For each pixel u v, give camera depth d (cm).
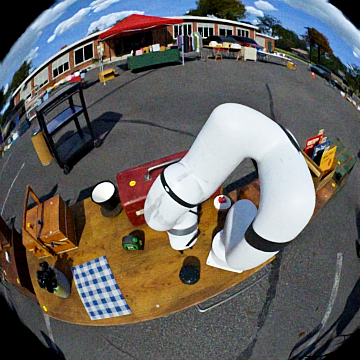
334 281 91.6
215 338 81.4
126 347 67.1
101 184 68.9
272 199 19.6
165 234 65.9
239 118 22.3
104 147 230.9
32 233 44.5
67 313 34.0
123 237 58.3
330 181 120.1
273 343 64.8
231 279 53.1
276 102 334.5
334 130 276.9
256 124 22.5
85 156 220.2
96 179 189.5
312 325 62.6
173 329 88.5
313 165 104.0
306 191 17.6
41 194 172.8
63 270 50.0
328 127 281.6
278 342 63.7
